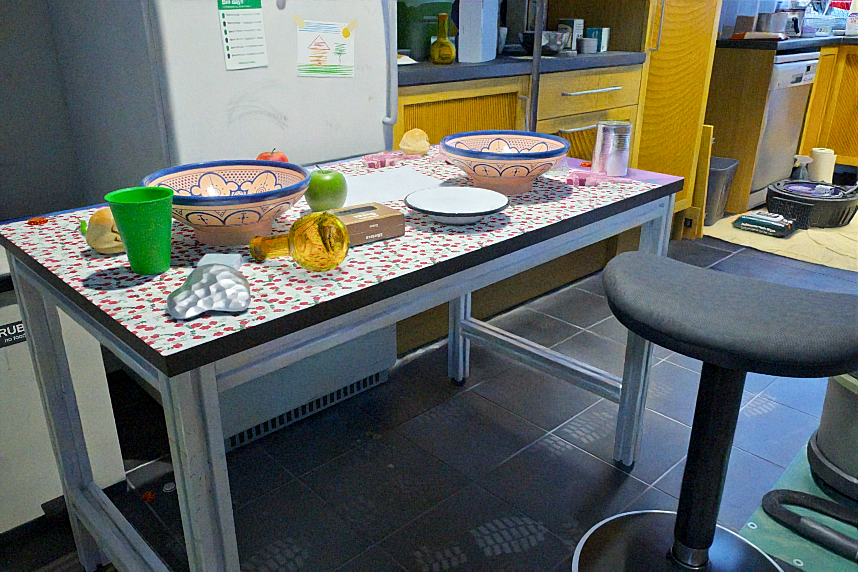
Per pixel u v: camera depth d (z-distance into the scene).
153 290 0.868
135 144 1.563
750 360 1.008
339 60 1.624
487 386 2.092
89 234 0.979
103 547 1.205
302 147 1.622
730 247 3.312
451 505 1.592
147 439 1.831
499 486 1.656
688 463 1.235
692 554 1.282
